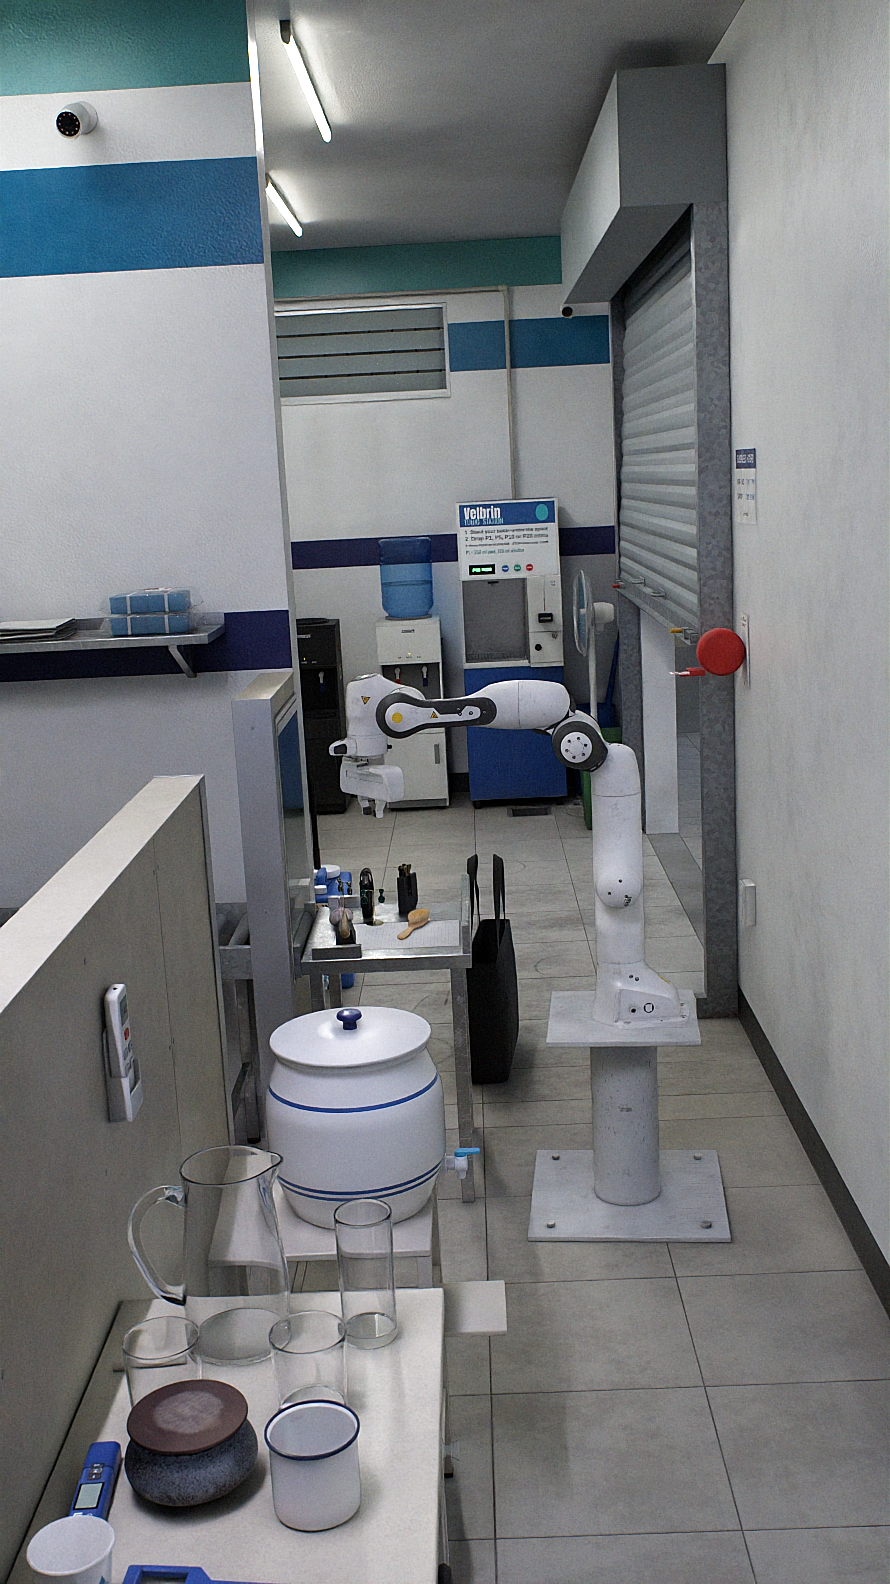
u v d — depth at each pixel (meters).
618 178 4.301
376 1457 1.502
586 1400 2.856
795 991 3.866
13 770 3.904
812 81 3.236
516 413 7.939
